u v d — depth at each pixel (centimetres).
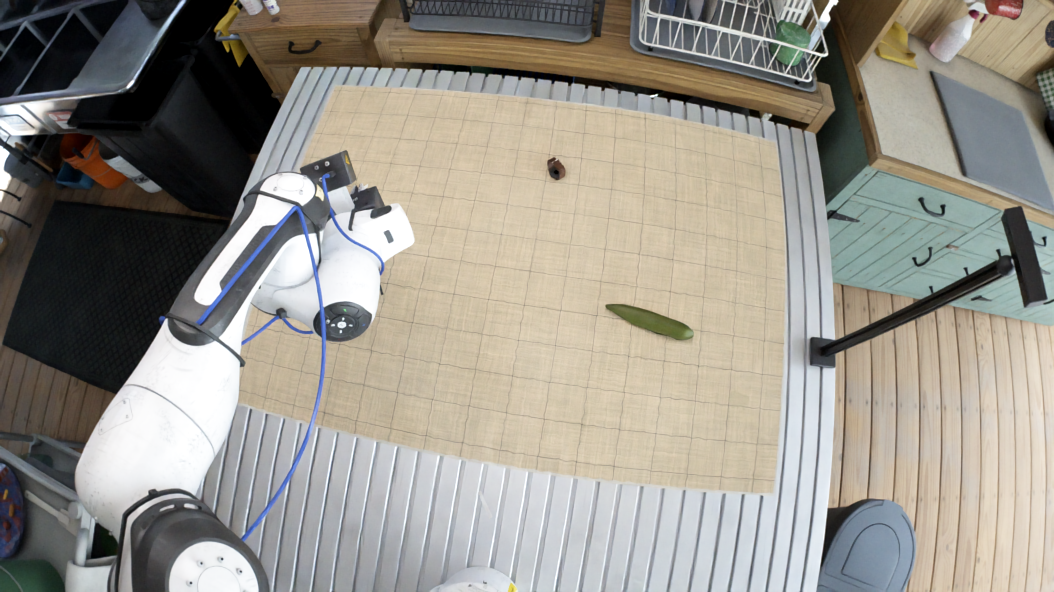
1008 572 139.5
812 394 89.0
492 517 82.3
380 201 72.6
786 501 82.2
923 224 125.7
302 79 115.5
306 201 50.1
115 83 117.2
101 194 204.4
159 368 34.9
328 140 108.3
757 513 82.7
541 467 85.2
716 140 108.2
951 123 105.4
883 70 111.7
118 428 29.8
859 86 109.0
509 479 84.7
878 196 119.6
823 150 133.9
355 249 59.9
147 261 189.7
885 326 69.4
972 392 169.2
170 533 25.7
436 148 106.9
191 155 142.8
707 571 78.3
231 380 40.1
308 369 90.7
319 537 80.8
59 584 71.3
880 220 130.4
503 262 97.9
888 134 103.6
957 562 144.2
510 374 90.8
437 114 110.1
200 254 190.6
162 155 141.5
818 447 85.9
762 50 112.0
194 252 190.9
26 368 171.3
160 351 35.8
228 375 39.5
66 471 112.4
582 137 107.8
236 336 40.6
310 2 119.3
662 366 91.2
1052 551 139.7
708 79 109.6
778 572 77.5
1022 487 152.4
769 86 108.1
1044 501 148.8
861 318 181.6
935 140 103.9
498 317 94.3
